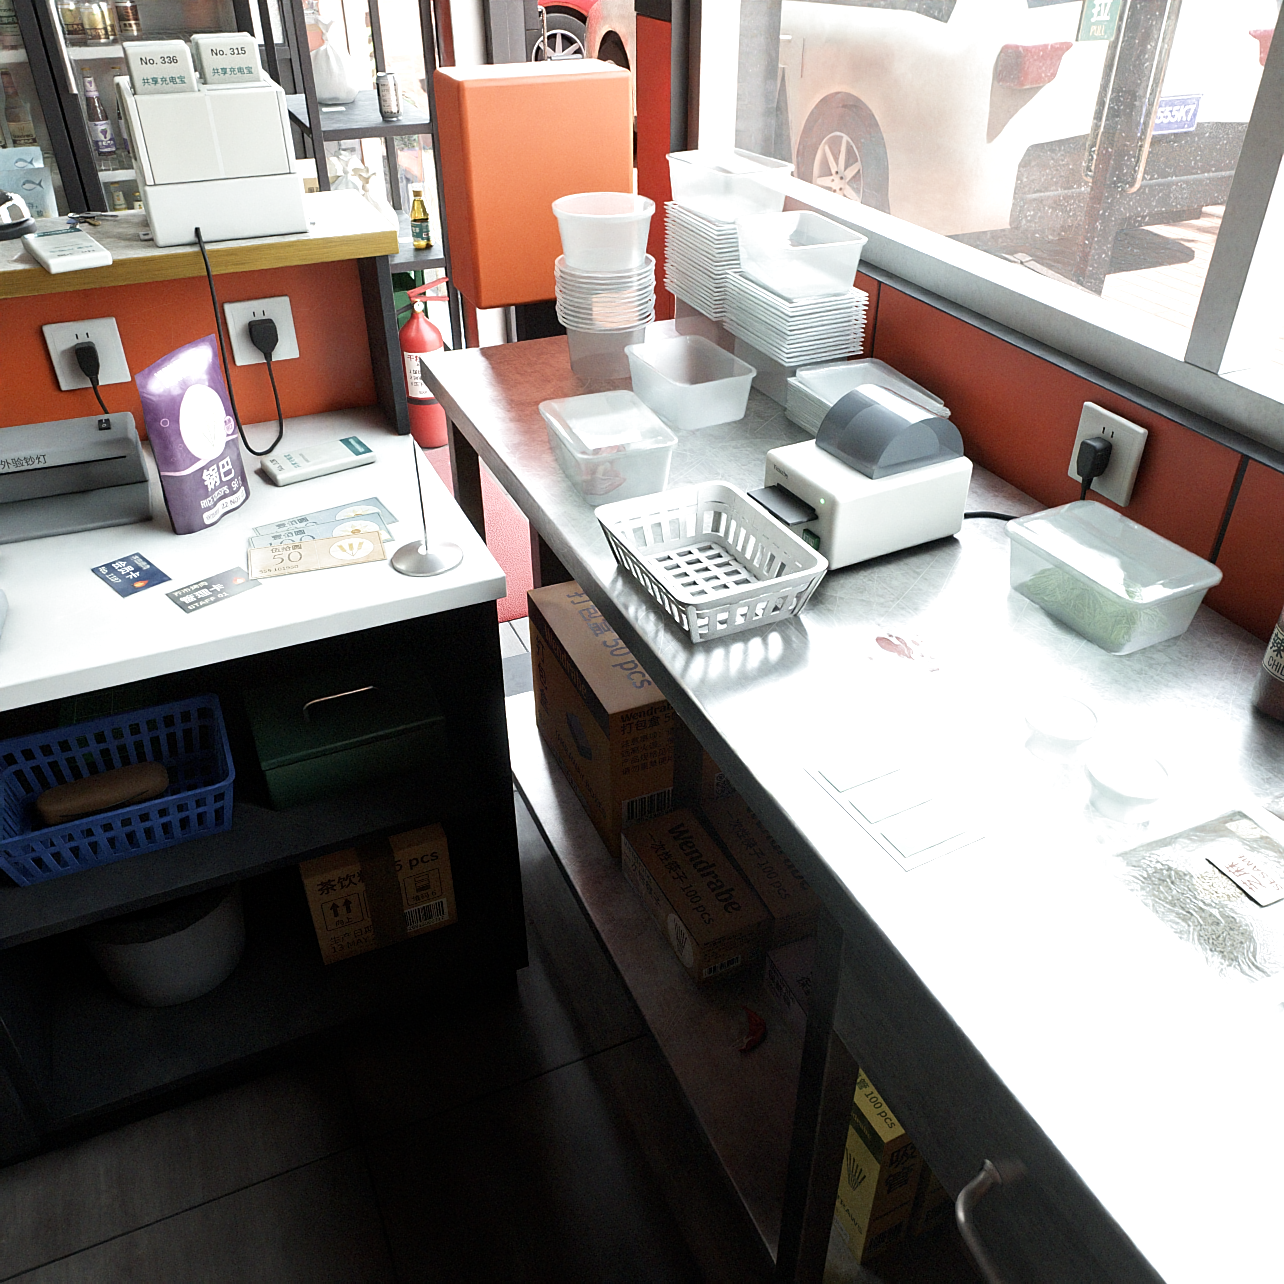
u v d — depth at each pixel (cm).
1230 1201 60.5
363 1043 167.8
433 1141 154.8
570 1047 167.2
